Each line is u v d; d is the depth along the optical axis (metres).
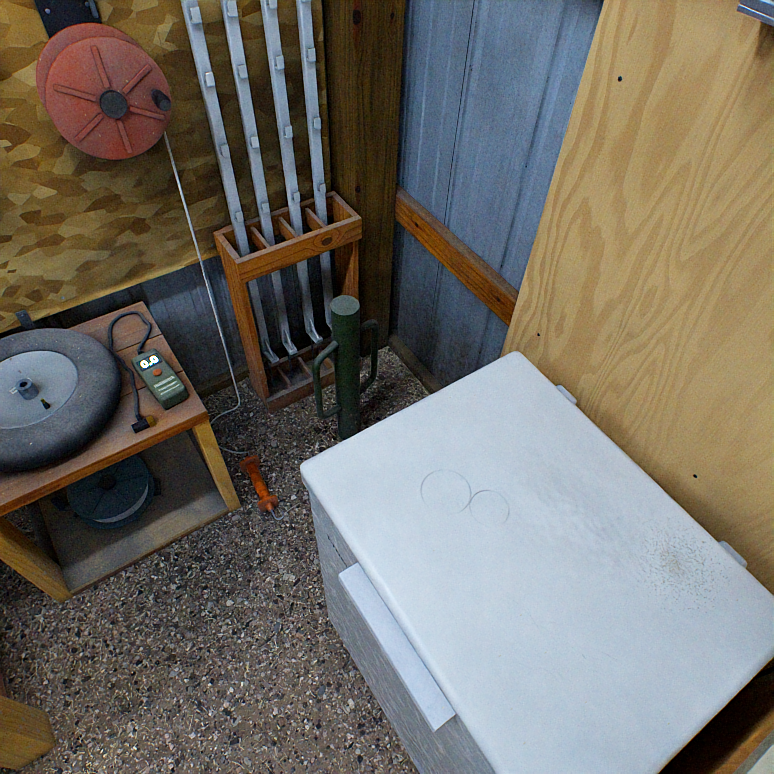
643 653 0.777
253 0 1.230
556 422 1.002
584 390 1.144
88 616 1.578
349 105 1.427
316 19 1.333
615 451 0.971
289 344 1.910
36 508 1.739
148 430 1.334
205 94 1.262
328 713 1.461
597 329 1.041
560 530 0.880
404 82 1.500
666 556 0.862
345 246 1.740
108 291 1.512
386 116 1.482
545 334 1.171
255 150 1.414
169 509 1.735
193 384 2.019
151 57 1.195
